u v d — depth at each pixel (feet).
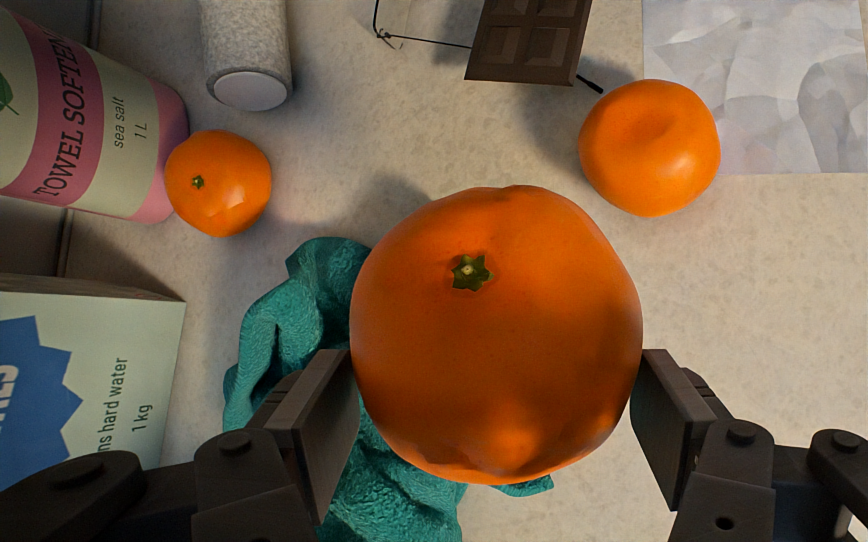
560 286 0.329
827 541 0.287
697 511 0.204
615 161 0.757
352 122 1.019
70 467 0.200
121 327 0.939
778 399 0.855
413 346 0.310
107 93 0.926
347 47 1.034
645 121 0.758
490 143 0.962
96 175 0.914
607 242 0.381
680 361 0.885
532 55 0.841
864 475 0.258
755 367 0.864
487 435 0.308
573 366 0.318
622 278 0.365
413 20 1.009
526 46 0.857
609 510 0.892
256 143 1.062
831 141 0.859
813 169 0.862
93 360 0.902
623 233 0.912
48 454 0.868
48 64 0.850
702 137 0.748
